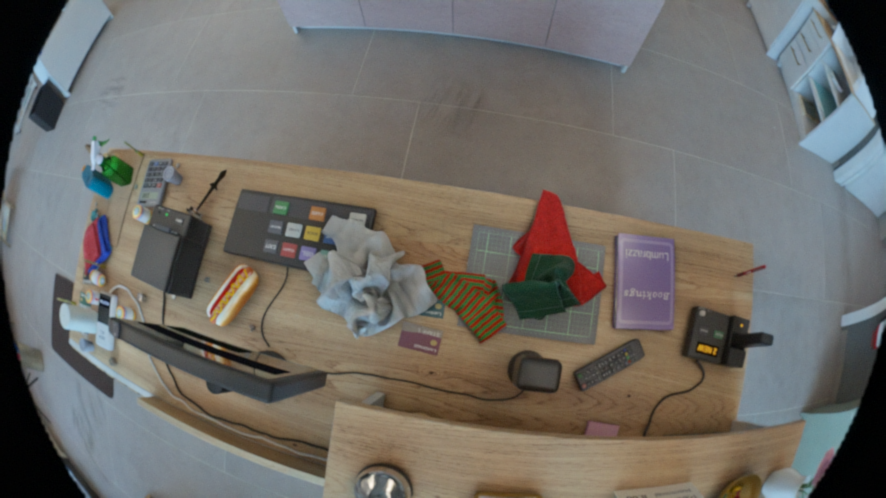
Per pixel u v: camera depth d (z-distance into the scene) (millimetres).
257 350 847
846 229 1635
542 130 1796
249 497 1408
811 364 1455
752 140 1782
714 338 793
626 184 1726
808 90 1685
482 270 879
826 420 1064
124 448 1429
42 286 1661
